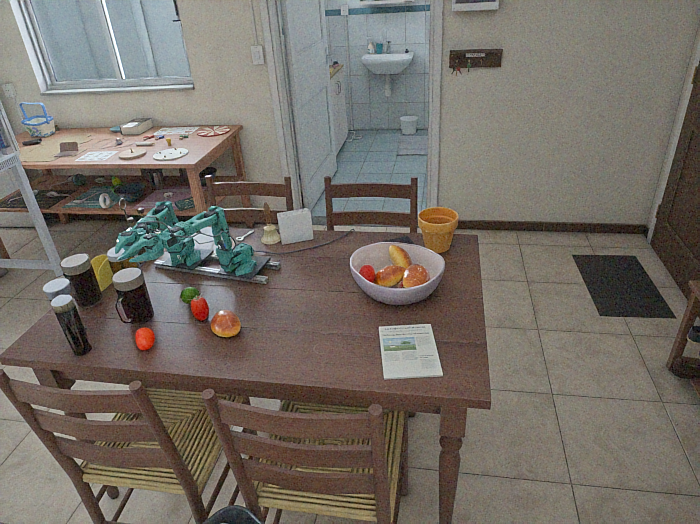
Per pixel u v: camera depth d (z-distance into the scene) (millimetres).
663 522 1666
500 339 2520
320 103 4066
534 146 3165
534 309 2711
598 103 2967
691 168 2705
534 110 3053
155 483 1405
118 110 3539
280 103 3307
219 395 1680
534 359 2382
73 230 3937
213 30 3138
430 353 1348
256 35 3106
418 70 5314
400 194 2082
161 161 2860
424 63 5267
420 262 1685
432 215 1846
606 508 1724
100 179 3634
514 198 3367
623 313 2623
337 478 1183
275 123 3375
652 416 2047
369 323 1486
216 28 3129
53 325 1574
